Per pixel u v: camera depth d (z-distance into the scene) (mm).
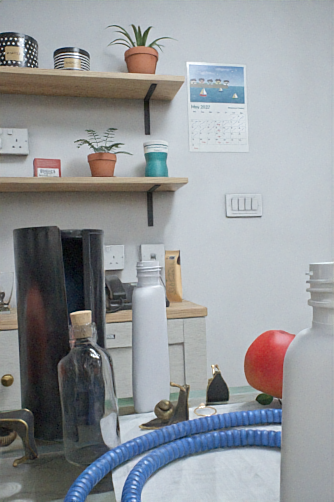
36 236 374
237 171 1865
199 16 1851
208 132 1843
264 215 1884
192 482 298
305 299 1910
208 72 1850
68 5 1746
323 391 156
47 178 1515
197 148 1831
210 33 1858
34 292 377
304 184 1924
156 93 1729
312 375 157
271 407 431
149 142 1656
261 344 422
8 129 1648
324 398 156
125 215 1766
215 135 1848
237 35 1882
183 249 1809
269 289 1879
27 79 1560
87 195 1739
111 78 1572
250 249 1867
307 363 158
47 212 1707
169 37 1823
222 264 1841
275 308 1881
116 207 1760
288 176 1910
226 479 301
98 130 1755
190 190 1822
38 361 378
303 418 158
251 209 1863
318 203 1935
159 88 1679
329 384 156
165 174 1665
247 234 1866
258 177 1883
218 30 1866
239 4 1887
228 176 1857
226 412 424
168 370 461
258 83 1895
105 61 1768
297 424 159
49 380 374
